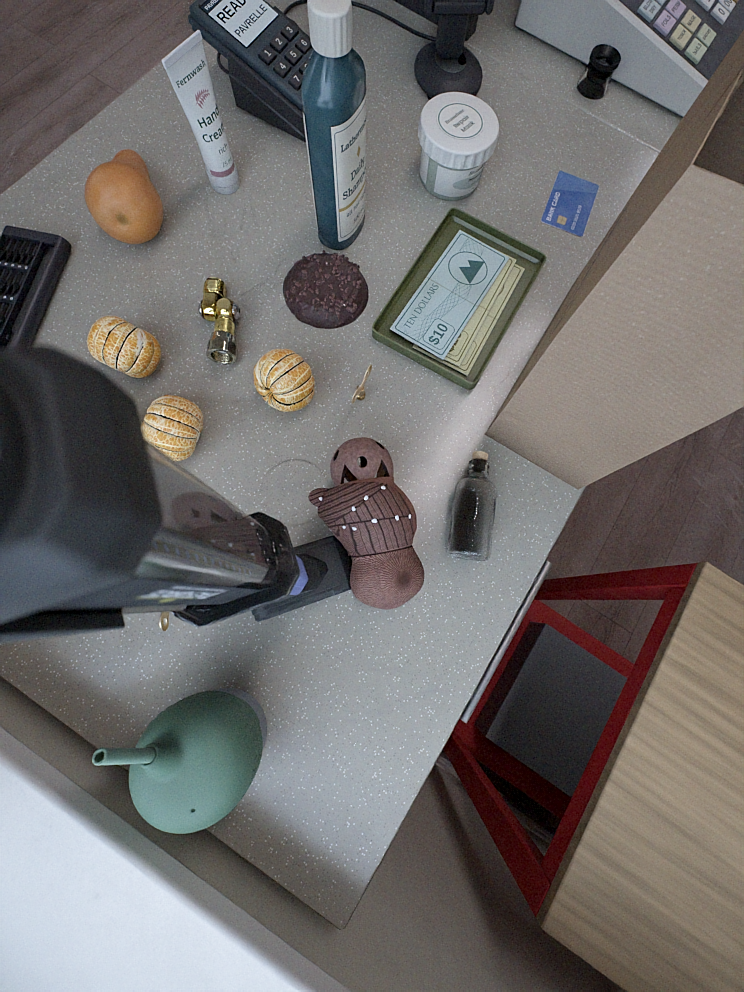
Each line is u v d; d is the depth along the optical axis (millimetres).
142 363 390
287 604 348
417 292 461
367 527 332
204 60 387
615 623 1302
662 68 533
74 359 69
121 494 64
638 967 413
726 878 437
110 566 66
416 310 456
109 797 331
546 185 521
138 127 494
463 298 464
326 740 359
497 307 468
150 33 1719
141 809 266
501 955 470
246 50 455
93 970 254
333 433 424
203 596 159
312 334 448
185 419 364
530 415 368
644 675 499
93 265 447
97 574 64
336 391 435
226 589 163
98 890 263
